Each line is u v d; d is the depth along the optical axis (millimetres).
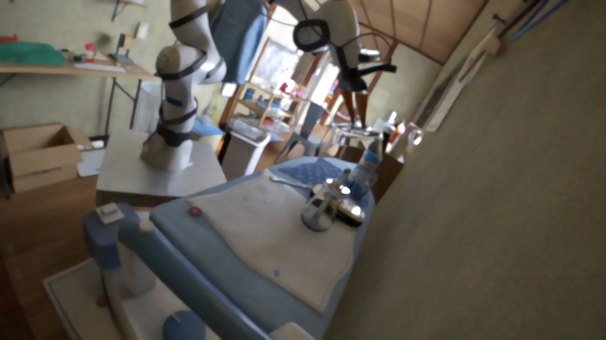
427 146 889
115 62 1052
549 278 101
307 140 2605
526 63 291
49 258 691
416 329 214
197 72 577
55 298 169
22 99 839
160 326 187
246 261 352
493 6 939
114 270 206
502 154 259
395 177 1278
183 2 520
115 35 1160
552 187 140
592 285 69
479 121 420
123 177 571
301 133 2580
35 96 905
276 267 371
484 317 138
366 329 331
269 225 458
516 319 108
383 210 1002
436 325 188
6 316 423
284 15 2500
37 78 867
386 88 3802
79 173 1128
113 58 1138
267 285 331
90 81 1189
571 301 77
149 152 675
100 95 1310
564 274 91
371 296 424
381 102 3889
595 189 94
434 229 354
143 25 1263
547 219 130
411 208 579
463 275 202
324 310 332
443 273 243
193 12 531
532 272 119
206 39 601
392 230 626
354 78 598
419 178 699
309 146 2612
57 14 779
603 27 116
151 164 680
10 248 592
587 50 137
